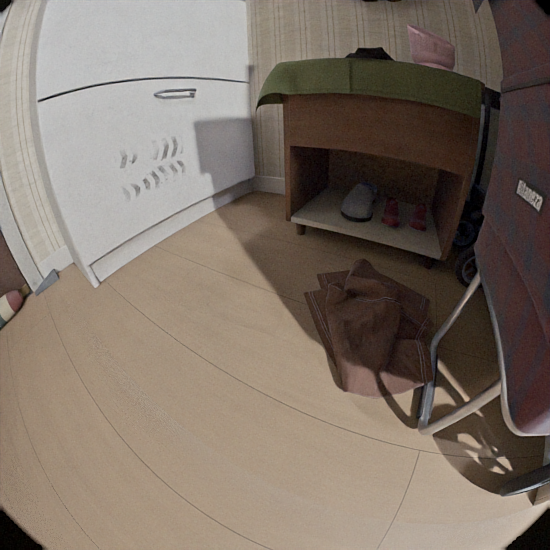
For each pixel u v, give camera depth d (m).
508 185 0.134
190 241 0.651
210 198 0.801
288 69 0.373
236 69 0.632
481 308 0.366
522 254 0.106
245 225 0.719
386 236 0.503
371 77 0.306
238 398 0.280
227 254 0.583
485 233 0.205
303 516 0.139
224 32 0.503
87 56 0.229
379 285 0.370
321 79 0.354
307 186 0.651
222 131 0.702
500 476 0.087
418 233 0.515
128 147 0.441
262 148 0.896
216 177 0.755
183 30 0.388
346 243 0.607
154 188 0.554
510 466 0.089
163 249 0.621
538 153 0.074
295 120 0.450
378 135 0.382
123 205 0.485
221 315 0.413
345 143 0.427
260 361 0.331
